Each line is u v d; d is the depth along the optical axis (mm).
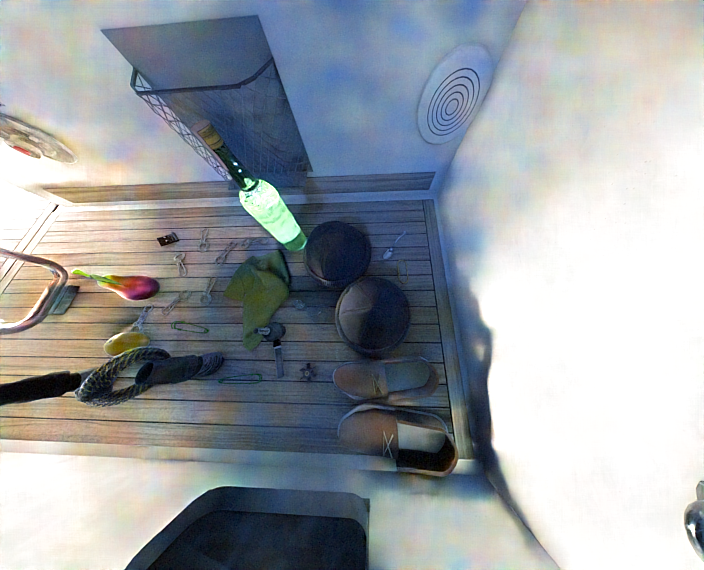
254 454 381
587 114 180
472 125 382
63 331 493
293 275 512
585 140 182
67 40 286
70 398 433
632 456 150
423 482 332
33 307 524
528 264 249
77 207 661
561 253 205
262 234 567
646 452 143
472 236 385
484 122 342
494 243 317
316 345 444
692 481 122
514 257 273
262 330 379
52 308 496
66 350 474
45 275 559
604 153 167
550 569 209
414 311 459
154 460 384
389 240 533
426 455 339
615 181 160
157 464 373
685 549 125
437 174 519
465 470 353
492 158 320
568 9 196
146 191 584
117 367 346
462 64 299
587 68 180
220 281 519
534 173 239
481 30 274
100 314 504
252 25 269
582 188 185
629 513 152
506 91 286
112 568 208
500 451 306
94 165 498
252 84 332
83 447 402
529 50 245
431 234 533
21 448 408
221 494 307
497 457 313
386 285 390
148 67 312
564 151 202
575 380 192
